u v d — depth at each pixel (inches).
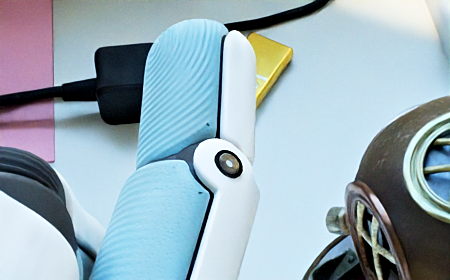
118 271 5.82
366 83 24.45
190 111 6.51
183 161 6.28
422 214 16.81
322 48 25.02
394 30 25.20
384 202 17.29
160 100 6.64
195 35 6.83
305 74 24.66
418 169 17.07
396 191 17.15
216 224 6.06
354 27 25.30
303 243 22.41
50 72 24.91
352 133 23.77
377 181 17.53
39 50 25.26
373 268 18.45
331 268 20.97
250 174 6.39
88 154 23.79
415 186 17.00
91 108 24.43
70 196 5.59
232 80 6.72
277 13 25.39
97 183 23.39
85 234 6.01
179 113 6.52
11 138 24.01
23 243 4.92
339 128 23.85
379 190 17.43
